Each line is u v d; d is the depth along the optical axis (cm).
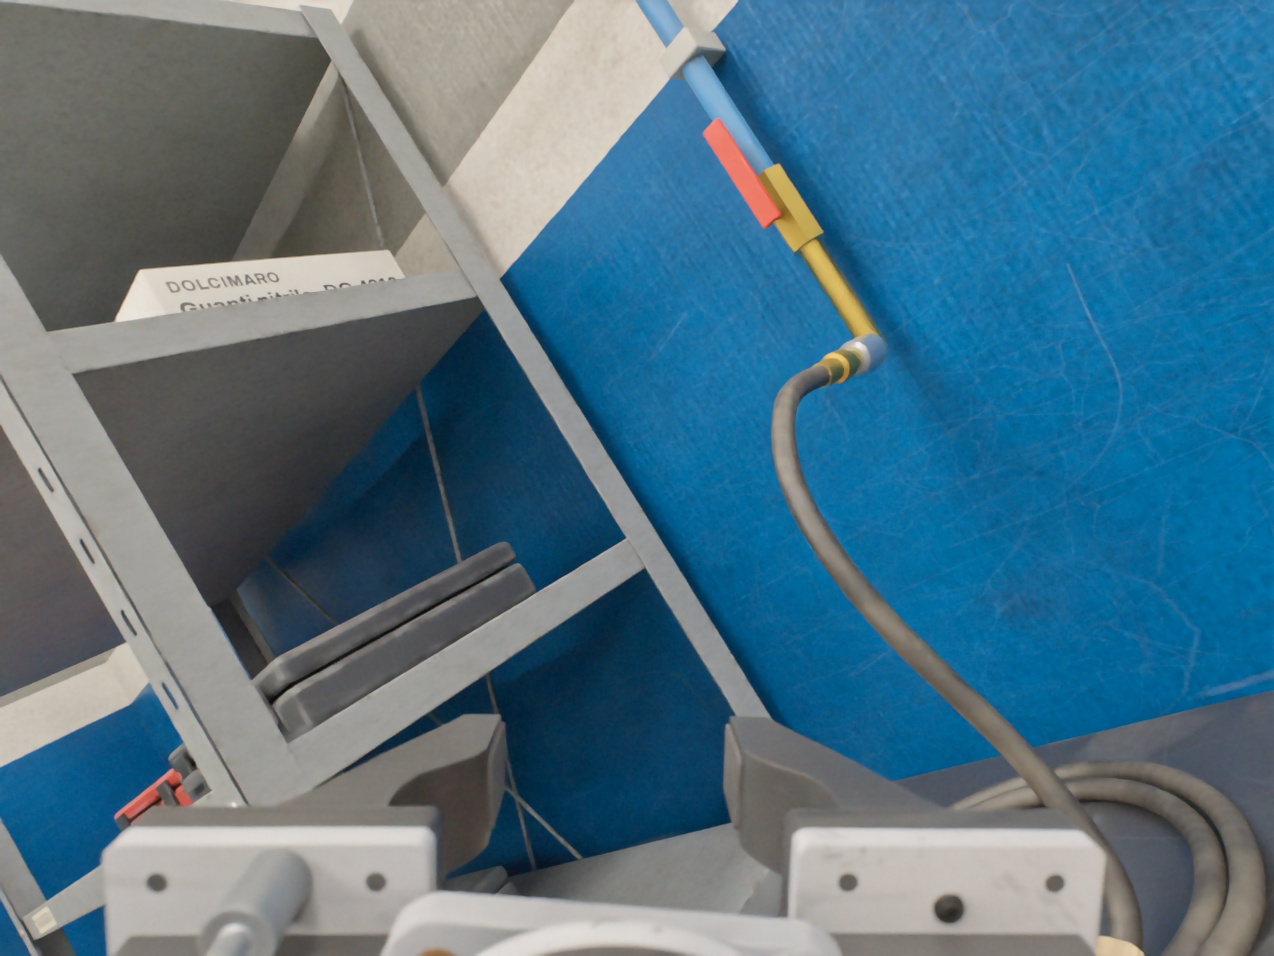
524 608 66.7
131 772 185.1
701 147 67.0
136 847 11.2
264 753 49.7
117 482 51.1
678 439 77.3
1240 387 51.3
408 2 79.9
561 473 87.6
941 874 11.6
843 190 61.5
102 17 66.6
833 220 62.6
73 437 50.7
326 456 97.6
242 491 92.1
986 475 61.9
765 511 74.2
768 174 60.2
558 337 82.0
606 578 73.7
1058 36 51.1
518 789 110.4
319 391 78.3
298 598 129.3
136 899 11.3
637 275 74.3
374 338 74.3
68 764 178.8
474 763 16.6
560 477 87.8
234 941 9.9
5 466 58.5
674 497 79.7
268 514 106.0
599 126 71.9
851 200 61.4
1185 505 55.0
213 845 11.2
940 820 12.2
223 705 49.4
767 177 60.1
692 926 9.9
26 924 103.1
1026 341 57.5
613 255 75.2
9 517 66.0
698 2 63.5
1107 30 49.7
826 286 60.5
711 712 85.7
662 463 79.3
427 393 96.2
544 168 76.7
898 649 42.8
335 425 89.5
